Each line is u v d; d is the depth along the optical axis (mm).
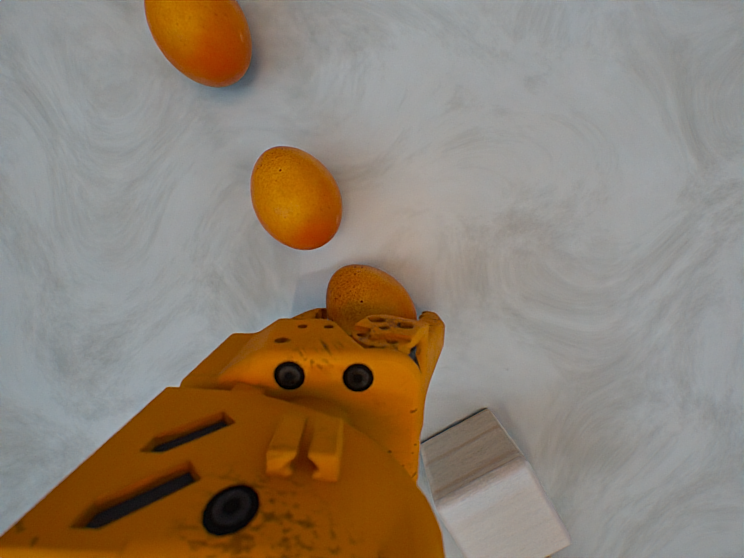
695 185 183
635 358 193
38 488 202
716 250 186
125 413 197
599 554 205
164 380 195
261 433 64
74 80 178
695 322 191
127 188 183
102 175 183
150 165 182
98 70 177
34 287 189
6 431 198
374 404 83
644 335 191
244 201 184
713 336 191
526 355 193
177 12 134
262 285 189
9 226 186
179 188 183
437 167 182
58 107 179
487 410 192
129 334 192
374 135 180
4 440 198
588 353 193
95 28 175
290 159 145
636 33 175
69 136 181
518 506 148
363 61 177
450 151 181
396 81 178
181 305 190
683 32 175
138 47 176
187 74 153
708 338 192
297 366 80
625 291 189
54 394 196
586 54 176
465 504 148
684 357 193
